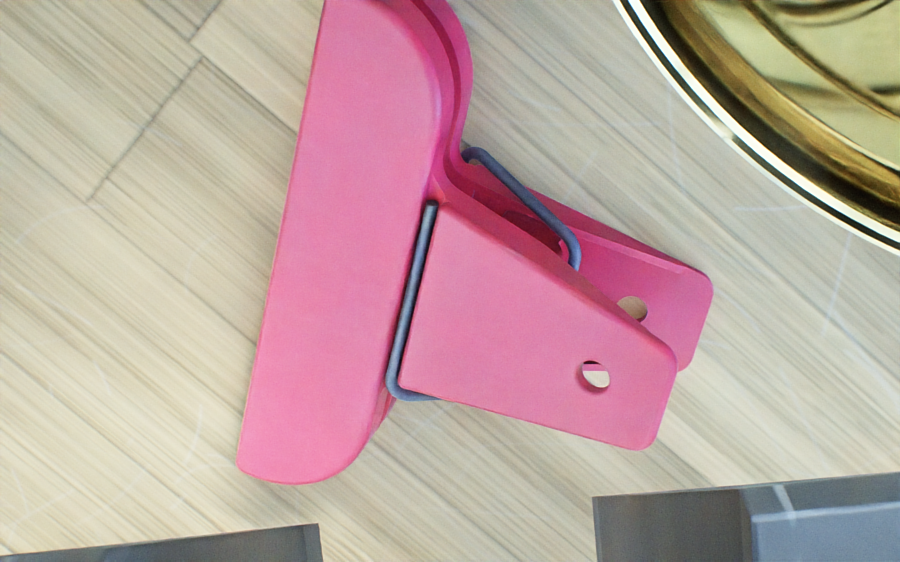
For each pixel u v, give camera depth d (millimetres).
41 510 410
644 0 210
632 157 341
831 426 356
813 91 229
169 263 374
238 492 395
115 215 371
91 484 403
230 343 379
